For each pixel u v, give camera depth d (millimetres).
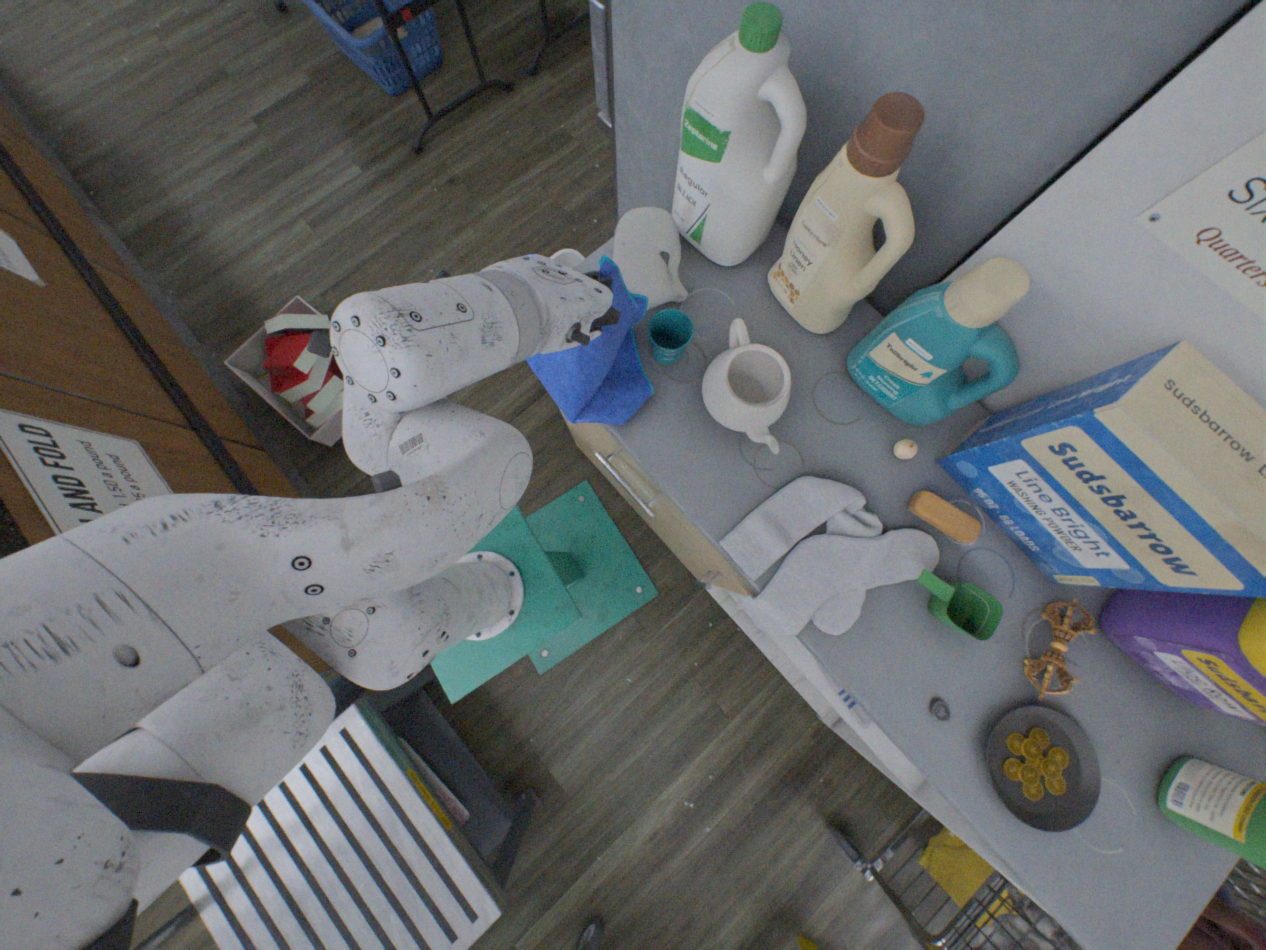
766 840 1343
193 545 192
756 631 1364
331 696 319
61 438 854
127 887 144
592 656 1445
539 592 651
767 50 475
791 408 678
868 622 615
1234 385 420
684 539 965
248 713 271
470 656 632
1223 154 363
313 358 1417
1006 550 637
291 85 1905
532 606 647
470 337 290
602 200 1802
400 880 943
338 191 1798
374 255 1740
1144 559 493
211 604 193
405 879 943
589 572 1488
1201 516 417
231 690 273
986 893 976
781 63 490
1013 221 507
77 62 1919
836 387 686
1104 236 455
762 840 1343
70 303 1185
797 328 706
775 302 715
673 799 1363
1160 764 582
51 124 1851
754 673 1439
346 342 262
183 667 189
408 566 246
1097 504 497
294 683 296
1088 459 472
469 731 1396
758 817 1355
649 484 813
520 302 335
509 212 1786
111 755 240
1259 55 321
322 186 1802
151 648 176
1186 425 411
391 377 261
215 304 1690
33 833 126
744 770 1381
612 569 1490
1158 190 404
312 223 1767
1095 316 508
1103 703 597
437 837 960
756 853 1336
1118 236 446
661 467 657
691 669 1440
